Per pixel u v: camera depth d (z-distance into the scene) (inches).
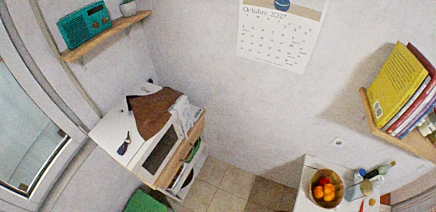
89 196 28.30
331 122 25.56
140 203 41.89
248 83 29.24
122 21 21.26
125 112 27.75
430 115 10.25
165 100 28.35
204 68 31.63
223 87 33.17
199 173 62.23
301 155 37.50
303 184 30.74
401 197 32.57
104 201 33.59
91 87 24.24
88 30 16.89
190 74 34.90
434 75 4.70
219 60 28.41
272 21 18.72
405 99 8.59
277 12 17.47
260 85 28.22
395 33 9.85
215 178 60.67
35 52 12.51
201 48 28.17
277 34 19.75
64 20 13.02
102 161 31.16
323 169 29.28
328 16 14.49
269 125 35.08
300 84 23.85
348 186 28.27
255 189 56.82
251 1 17.94
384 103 12.02
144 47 33.47
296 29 17.86
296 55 20.54
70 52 15.71
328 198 25.37
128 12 21.87
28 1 8.24
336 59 17.70
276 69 24.22
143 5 25.69
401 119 9.82
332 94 21.74
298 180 48.73
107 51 24.91
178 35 28.11
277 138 37.14
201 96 39.02
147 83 33.13
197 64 31.67
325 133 28.21
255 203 53.12
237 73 28.73
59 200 19.99
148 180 25.80
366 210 22.79
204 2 21.06
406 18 7.48
